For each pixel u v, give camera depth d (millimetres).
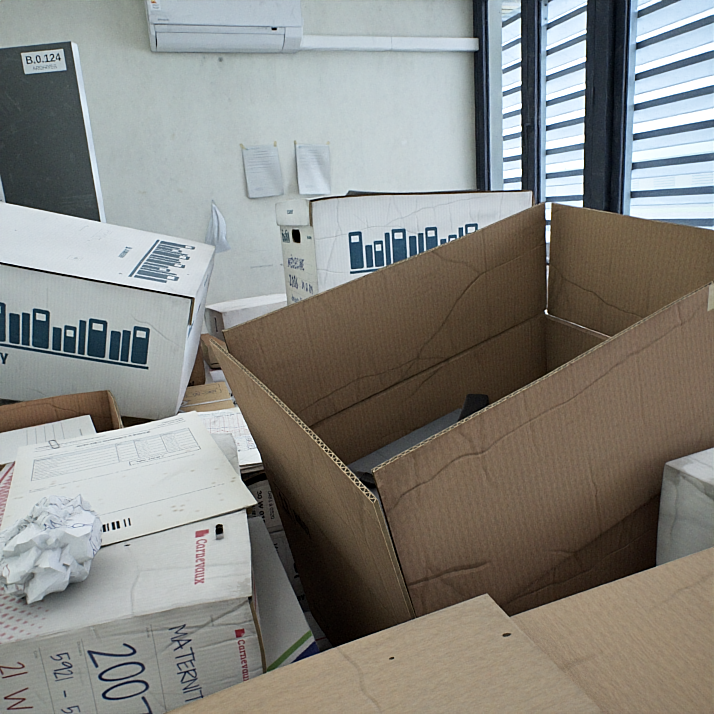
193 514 528
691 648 329
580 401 483
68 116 2363
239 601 419
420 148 3959
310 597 817
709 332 552
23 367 1096
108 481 610
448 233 1293
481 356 864
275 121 3631
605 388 496
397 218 1250
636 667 319
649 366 520
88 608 411
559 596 526
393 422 820
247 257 3741
